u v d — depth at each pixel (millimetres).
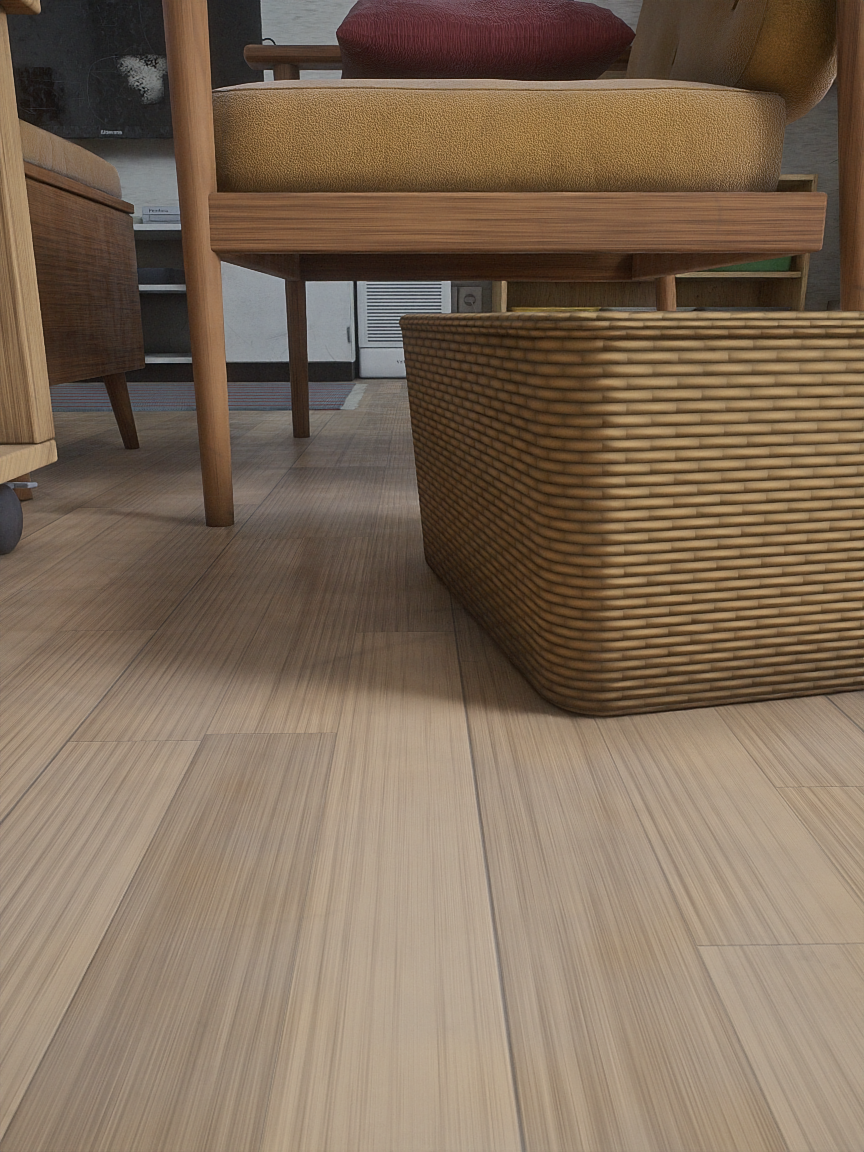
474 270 1453
